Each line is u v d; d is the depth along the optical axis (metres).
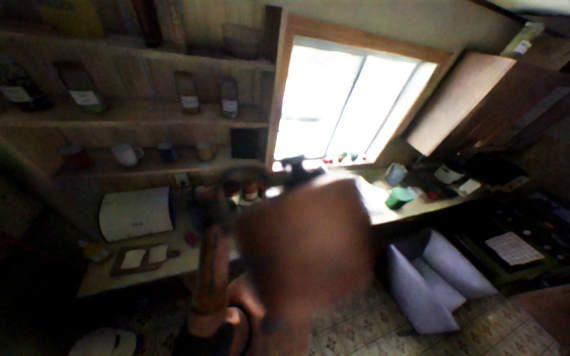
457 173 2.072
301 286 0.125
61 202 1.136
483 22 1.135
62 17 0.511
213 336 0.398
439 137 1.432
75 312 1.228
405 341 1.717
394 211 1.699
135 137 0.978
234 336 0.483
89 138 0.912
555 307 1.882
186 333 0.405
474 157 2.459
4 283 0.870
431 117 1.470
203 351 0.381
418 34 1.062
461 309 2.023
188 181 1.289
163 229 1.165
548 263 1.844
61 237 1.190
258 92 1.006
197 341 0.393
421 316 1.466
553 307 1.894
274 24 0.693
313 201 0.135
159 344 1.426
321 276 0.127
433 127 1.464
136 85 0.816
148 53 0.588
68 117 0.670
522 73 1.124
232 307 0.582
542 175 2.194
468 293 1.626
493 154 2.300
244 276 0.686
